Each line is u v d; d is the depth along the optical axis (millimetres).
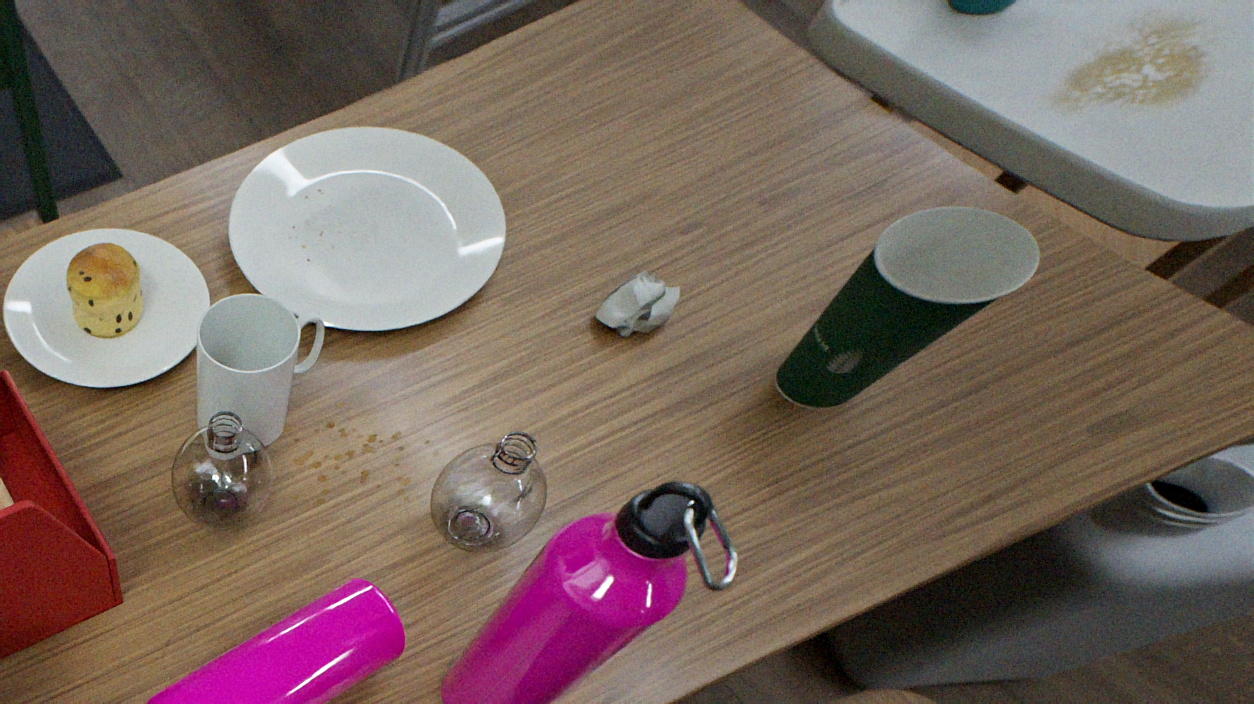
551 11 2113
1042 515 644
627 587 400
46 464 630
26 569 527
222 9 2164
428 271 757
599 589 404
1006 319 717
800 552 638
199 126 2004
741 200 785
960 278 634
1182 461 658
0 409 664
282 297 736
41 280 759
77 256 709
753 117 825
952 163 787
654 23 883
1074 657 1277
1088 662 1305
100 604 616
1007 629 1169
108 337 733
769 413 691
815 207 777
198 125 2006
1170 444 664
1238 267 1702
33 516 483
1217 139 781
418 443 690
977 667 1285
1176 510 1016
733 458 675
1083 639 1208
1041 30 846
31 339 729
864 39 840
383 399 709
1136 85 811
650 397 702
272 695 526
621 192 797
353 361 727
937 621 1230
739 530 648
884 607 1302
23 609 568
